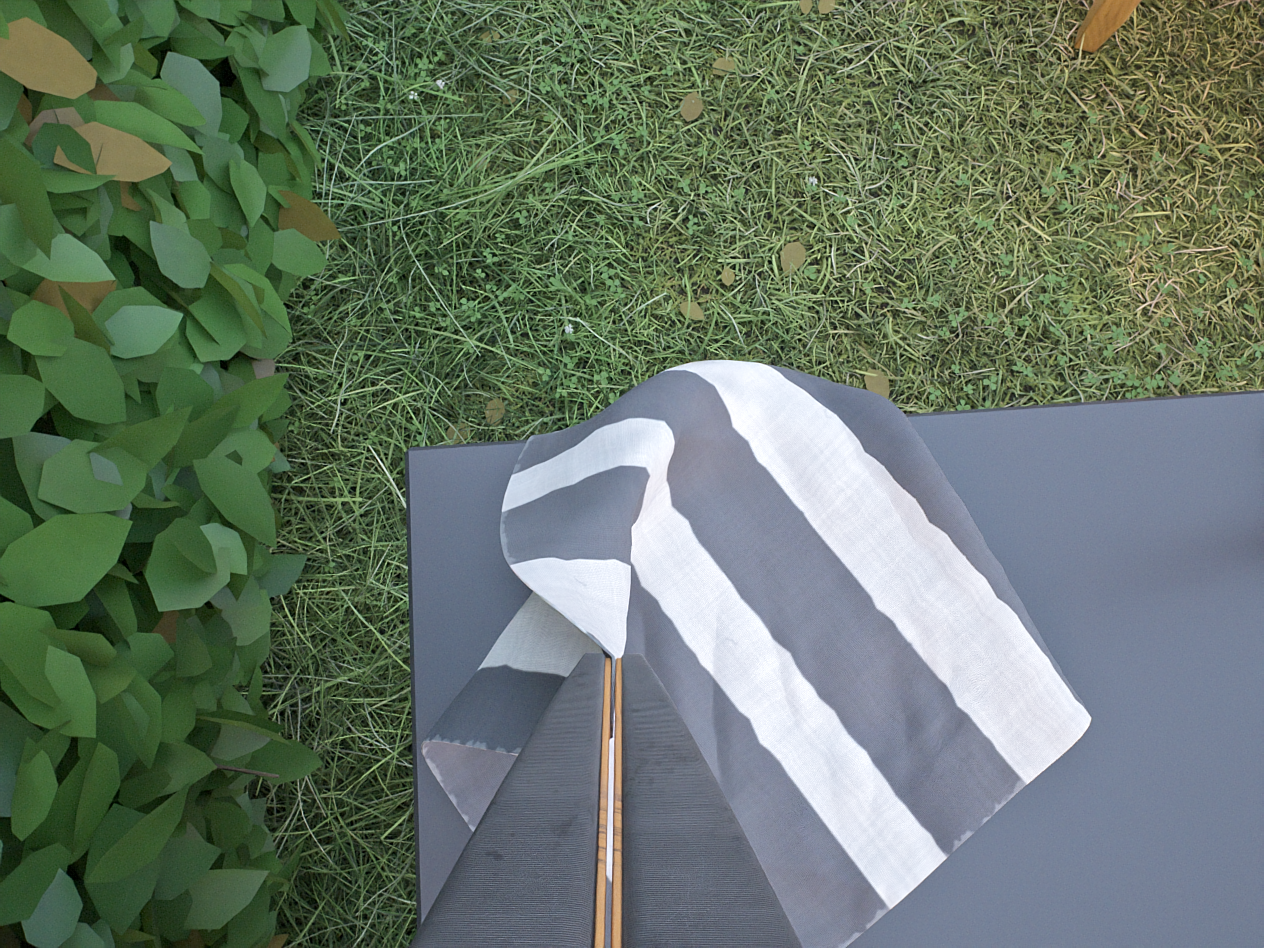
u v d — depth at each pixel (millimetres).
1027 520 292
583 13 1154
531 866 138
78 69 475
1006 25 1179
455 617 279
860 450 290
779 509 287
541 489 254
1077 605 286
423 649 276
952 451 296
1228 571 290
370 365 1049
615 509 237
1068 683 271
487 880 135
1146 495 295
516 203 1080
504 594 281
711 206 1091
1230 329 1094
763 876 138
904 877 265
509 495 260
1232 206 1131
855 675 277
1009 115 1146
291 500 1001
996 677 269
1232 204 1132
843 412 296
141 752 455
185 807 625
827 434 292
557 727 172
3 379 412
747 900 133
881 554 283
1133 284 1091
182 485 575
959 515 280
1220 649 284
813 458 290
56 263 429
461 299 1071
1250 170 1143
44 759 399
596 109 1132
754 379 298
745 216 1100
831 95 1142
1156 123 1154
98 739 443
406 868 895
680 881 136
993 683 270
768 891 135
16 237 419
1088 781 274
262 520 558
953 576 276
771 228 1104
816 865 265
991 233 1112
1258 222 1128
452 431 1031
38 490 437
